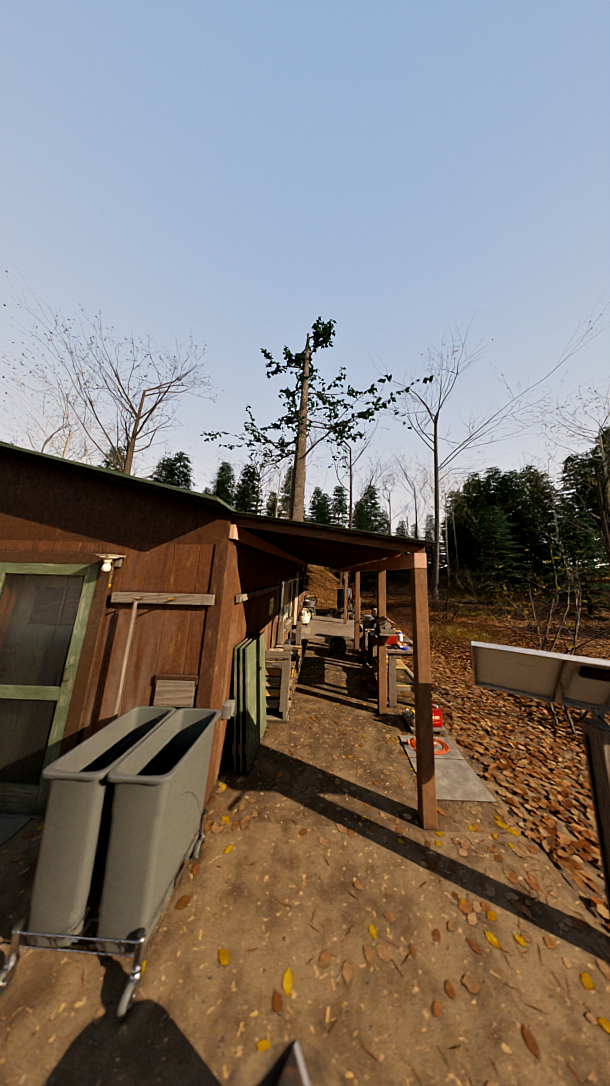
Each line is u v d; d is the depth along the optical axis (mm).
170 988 881
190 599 1686
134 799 973
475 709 2917
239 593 2089
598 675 1117
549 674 1262
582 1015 848
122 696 1616
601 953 990
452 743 2197
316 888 1171
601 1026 828
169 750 1358
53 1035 788
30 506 1886
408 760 1992
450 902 1133
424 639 1658
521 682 1390
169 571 1772
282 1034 799
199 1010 839
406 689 2842
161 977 905
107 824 1036
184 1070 738
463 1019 835
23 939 988
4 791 1497
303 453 12589
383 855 1315
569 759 2276
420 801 1506
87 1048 768
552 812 1640
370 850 1337
